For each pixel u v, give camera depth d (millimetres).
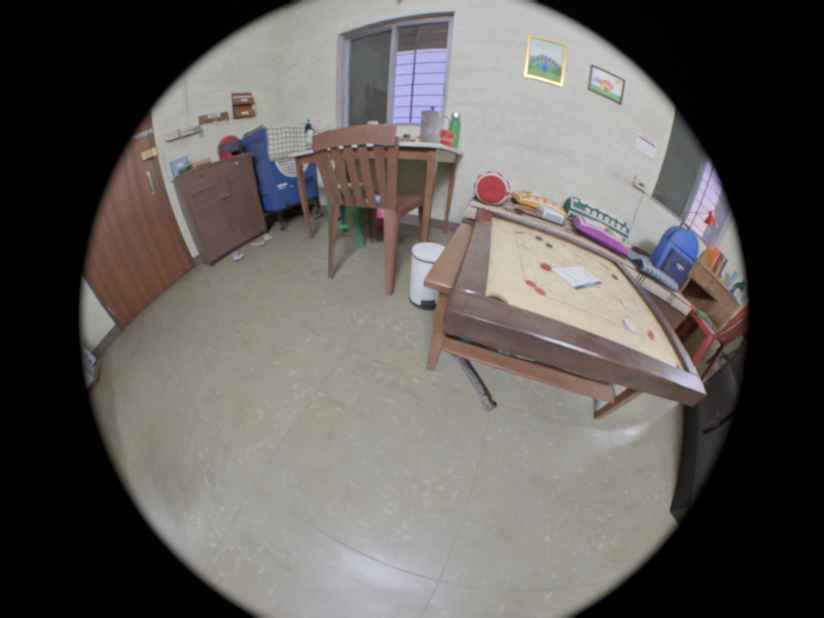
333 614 150
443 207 1718
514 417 629
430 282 453
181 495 247
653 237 953
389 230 900
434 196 1677
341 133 587
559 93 695
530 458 517
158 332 701
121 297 572
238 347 743
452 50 722
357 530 358
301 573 228
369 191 802
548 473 471
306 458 488
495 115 1025
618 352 250
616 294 437
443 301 518
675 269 633
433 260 836
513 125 1028
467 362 749
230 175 1078
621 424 551
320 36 686
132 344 574
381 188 775
